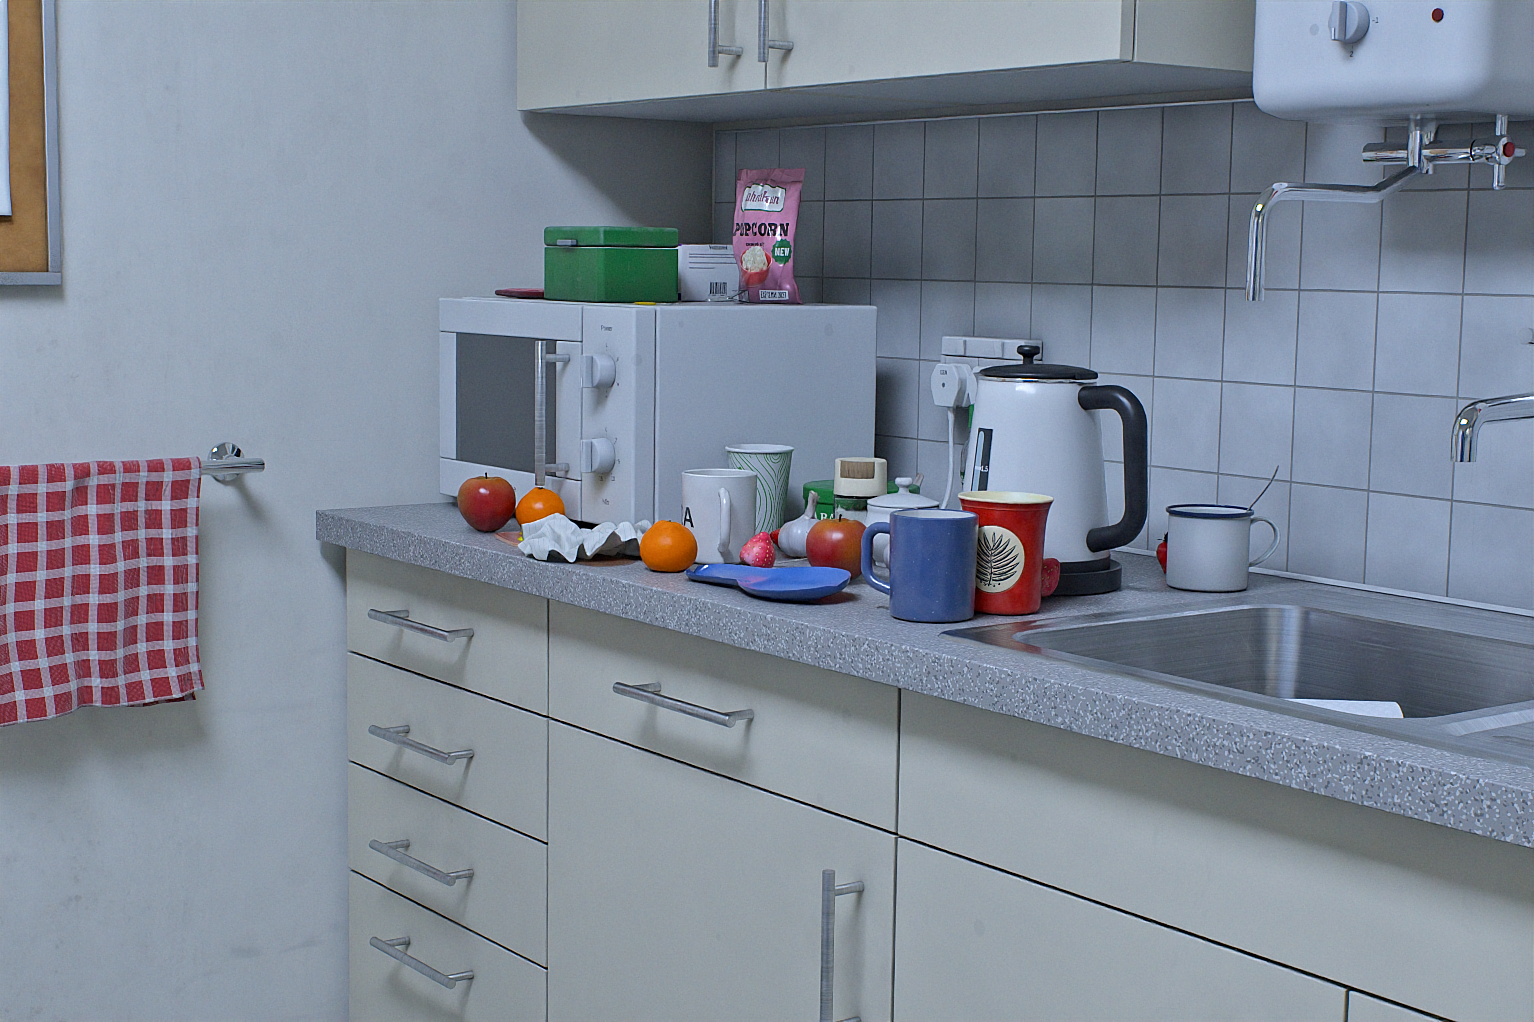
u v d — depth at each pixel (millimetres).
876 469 2423
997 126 2660
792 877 2118
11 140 2549
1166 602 2164
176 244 2696
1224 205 2384
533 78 2889
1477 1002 1503
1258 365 2359
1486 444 2139
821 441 2682
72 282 2625
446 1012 2702
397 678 2753
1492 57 1901
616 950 2380
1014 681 1793
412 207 2878
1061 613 2087
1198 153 2409
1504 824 1430
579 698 2410
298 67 2765
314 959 2908
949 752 1924
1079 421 2202
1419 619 2069
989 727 1880
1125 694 1702
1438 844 1520
